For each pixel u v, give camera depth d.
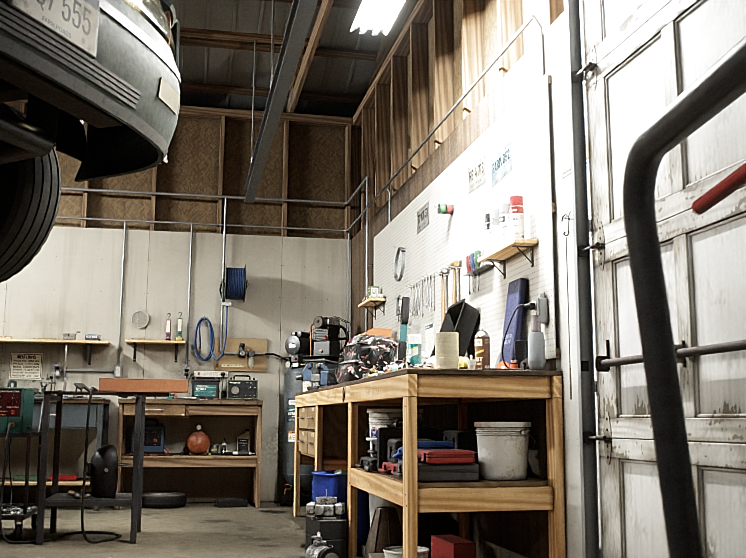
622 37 3.088
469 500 3.448
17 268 3.012
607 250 3.150
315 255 8.369
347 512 4.605
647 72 2.933
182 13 7.640
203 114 8.365
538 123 3.870
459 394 3.507
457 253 4.987
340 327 7.871
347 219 8.489
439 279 5.329
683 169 2.683
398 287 6.371
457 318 4.806
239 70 8.362
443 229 5.305
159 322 7.981
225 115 8.406
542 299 3.689
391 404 5.928
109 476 5.417
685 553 0.629
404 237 6.247
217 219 8.237
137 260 8.027
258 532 5.831
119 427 7.274
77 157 2.984
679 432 0.642
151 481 7.752
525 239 3.812
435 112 5.662
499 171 4.341
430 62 6.302
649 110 2.913
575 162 3.360
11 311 7.735
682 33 2.723
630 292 2.999
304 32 4.033
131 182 8.249
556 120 3.740
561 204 3.660
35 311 7.777
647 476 2.837
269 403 8.066
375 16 4.633
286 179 8.429
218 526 6.132
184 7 7.592
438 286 5.344
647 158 0.638
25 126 2.404
